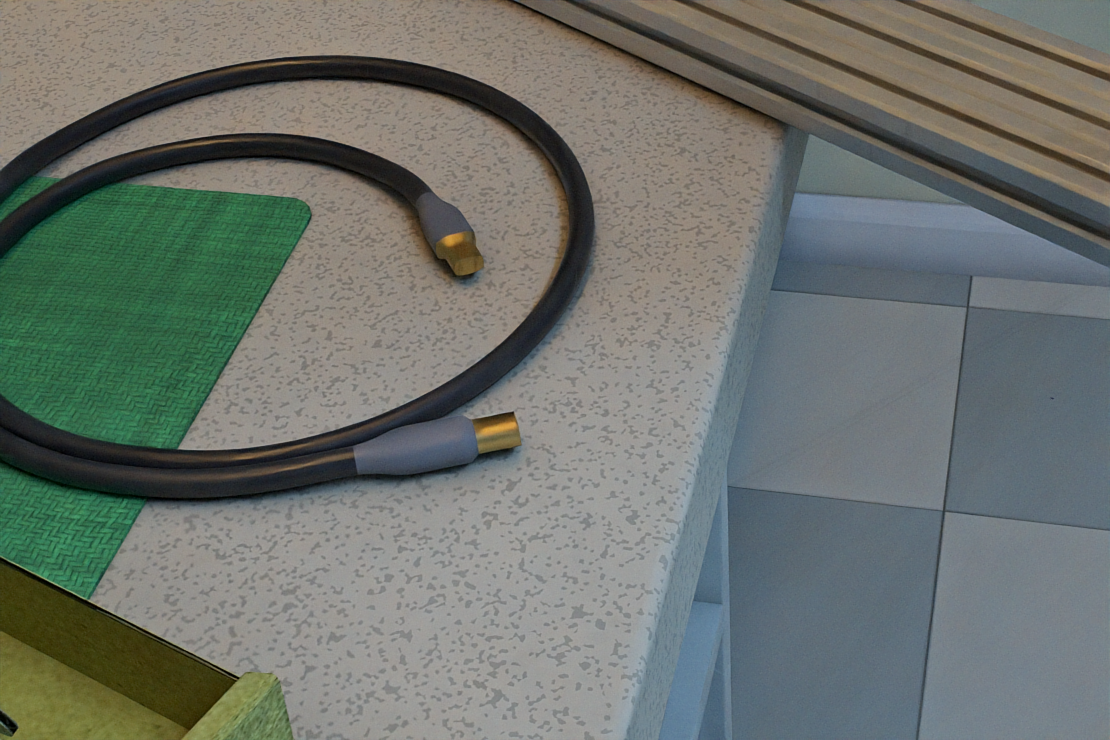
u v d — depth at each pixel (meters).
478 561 0.391
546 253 0.475
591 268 0.468
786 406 1.781
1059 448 1.705
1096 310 1.855
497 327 0.452
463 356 0.445
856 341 1.848
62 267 0.485
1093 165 0.451
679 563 0.397
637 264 0.468
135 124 0.541
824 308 1.894
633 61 0.546
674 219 0.482
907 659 1.524
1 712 0.232
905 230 1.898
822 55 0.503
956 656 1.522
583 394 0.430
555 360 0.441
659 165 0.502
